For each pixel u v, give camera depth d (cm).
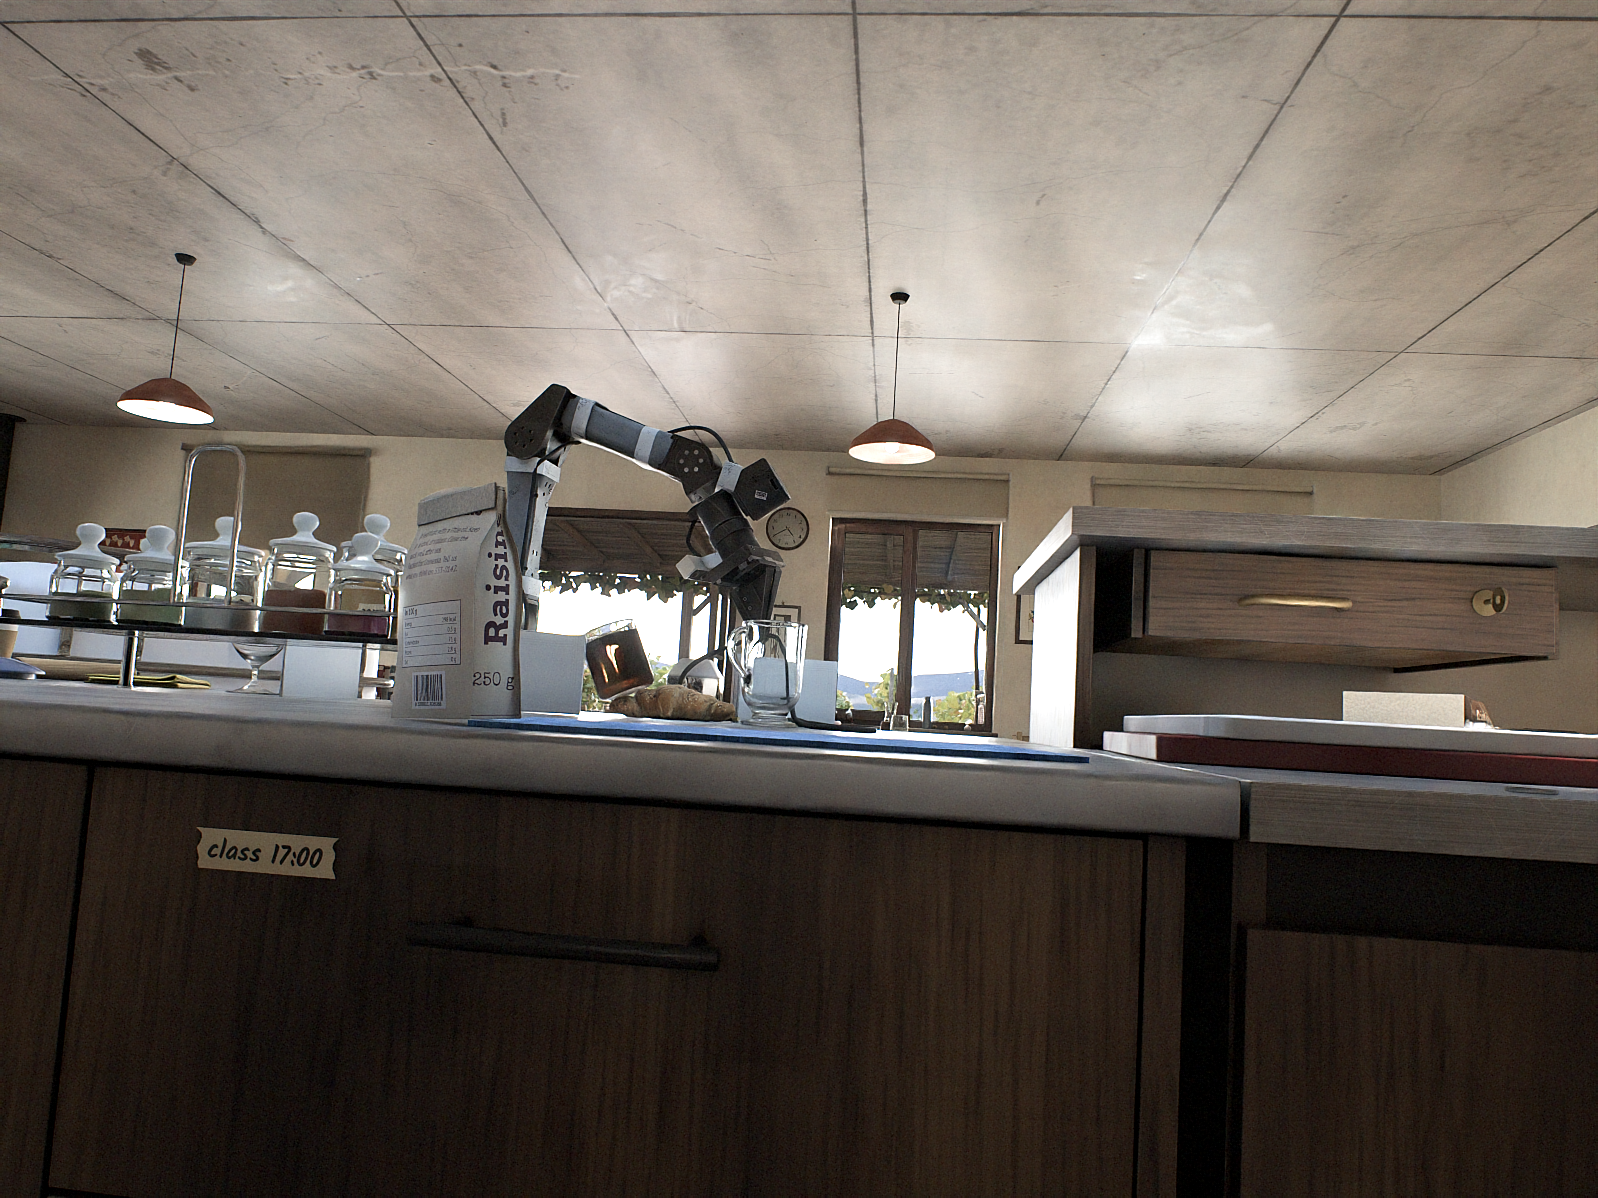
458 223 435.8
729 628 773.1
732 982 57.2
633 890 58.2
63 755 59.9
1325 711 149.8
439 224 437.7
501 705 66.7
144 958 60.3
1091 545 119.1
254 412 764.2
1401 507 740.7
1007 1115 55.3
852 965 56.8
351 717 68.6
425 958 58.8
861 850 57.3
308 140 375.2
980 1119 55.4
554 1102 57.4
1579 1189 52.5
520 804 59.3
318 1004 59.1
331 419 771.6
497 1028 58.1
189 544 117.4
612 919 58.1
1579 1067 53.1
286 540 116.2
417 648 69.2
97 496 829.6
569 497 795.1
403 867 59.5
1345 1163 53.6
